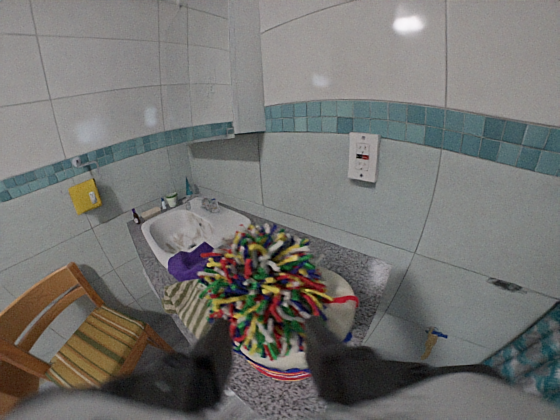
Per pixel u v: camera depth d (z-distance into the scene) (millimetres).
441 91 248
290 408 192
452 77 217
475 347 331
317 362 58
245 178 795
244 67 460
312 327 74
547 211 158
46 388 394
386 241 491
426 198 371
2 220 297
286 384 234
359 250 566
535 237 184
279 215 747
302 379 241
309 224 664
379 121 380
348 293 235
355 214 532
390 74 306
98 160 636
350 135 411
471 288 326
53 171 455
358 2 246
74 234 590
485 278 292
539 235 177
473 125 229
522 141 166
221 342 64
